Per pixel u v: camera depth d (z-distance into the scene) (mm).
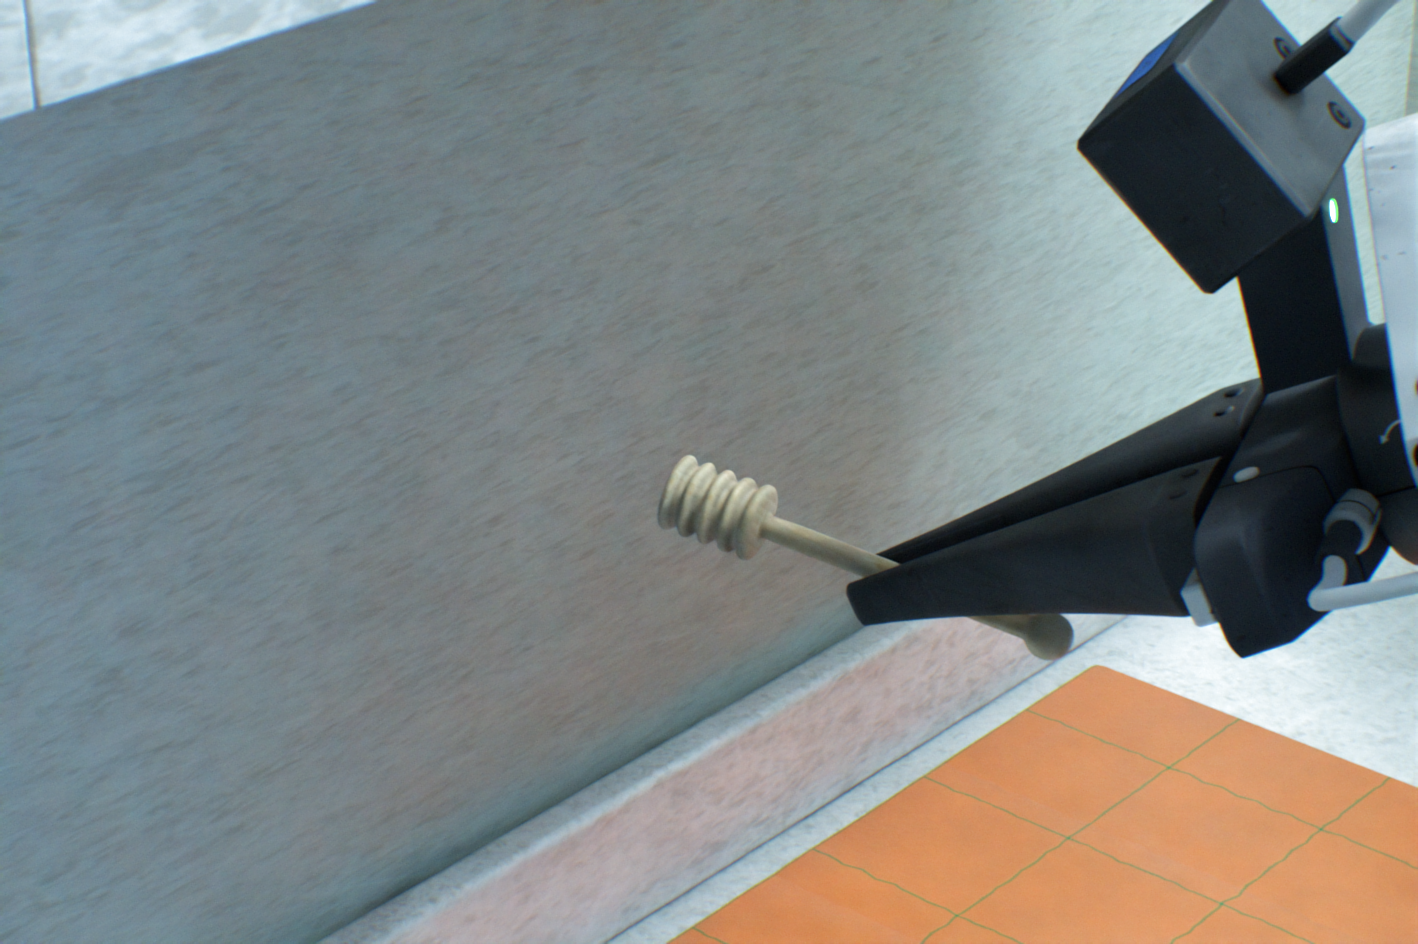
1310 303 744
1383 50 1523
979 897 1249
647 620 1221
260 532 1052
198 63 975
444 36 1051
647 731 1241
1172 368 1460
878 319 1278
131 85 958
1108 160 725
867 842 1285
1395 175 702
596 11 1102
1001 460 1375
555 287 1127
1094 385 1414
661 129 1146
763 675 1288
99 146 956
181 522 1024
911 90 1251
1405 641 1430
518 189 1098
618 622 1208
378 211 1051
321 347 1049
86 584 1001
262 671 1071
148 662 1031
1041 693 1391
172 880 1068
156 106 968
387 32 1031
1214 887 1254
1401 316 690
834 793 1310
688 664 1248
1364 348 749
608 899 1215
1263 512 718
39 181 942
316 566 1077
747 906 1244
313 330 1044
